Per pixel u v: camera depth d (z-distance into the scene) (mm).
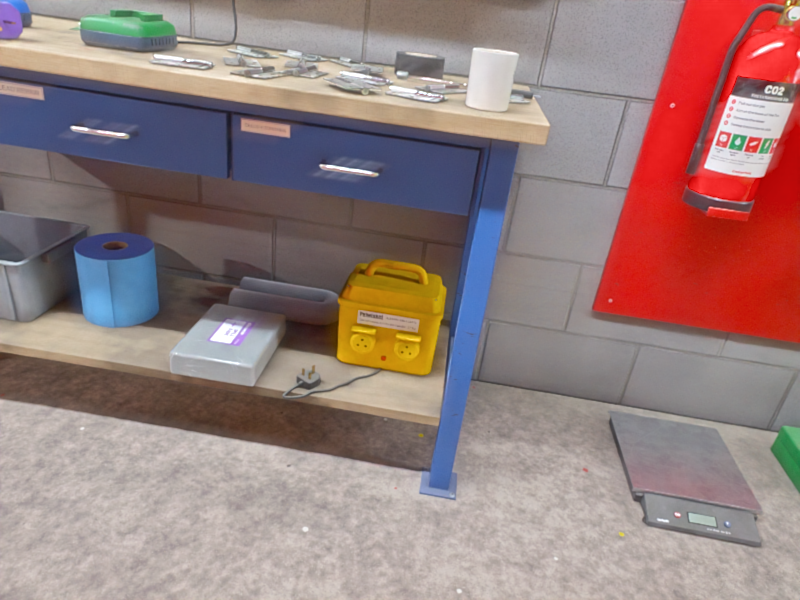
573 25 1434
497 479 1521
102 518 1281
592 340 1793
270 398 1708
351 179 1151
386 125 1100
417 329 1433
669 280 1662
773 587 1327
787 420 1827
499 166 1096
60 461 1411
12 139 1205
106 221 1826
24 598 1109
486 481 1510
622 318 1749
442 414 1358
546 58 1472
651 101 1485
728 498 1496
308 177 1160
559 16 1430
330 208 1715
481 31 1464
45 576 1151
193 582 1171
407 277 1489
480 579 1251
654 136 1503
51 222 1687
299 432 1593
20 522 1252
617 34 1431
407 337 1427
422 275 1453
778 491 1610
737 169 1353
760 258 1604
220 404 1660
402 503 1412
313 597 1171
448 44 1486
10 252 1743
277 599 1159
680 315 1703
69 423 1527
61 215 1836
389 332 1450
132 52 1193
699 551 1391
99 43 1186
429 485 1455
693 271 1642
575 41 1448
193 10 1529
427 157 1114
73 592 1128
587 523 1425
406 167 1127
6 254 1747
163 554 1219
